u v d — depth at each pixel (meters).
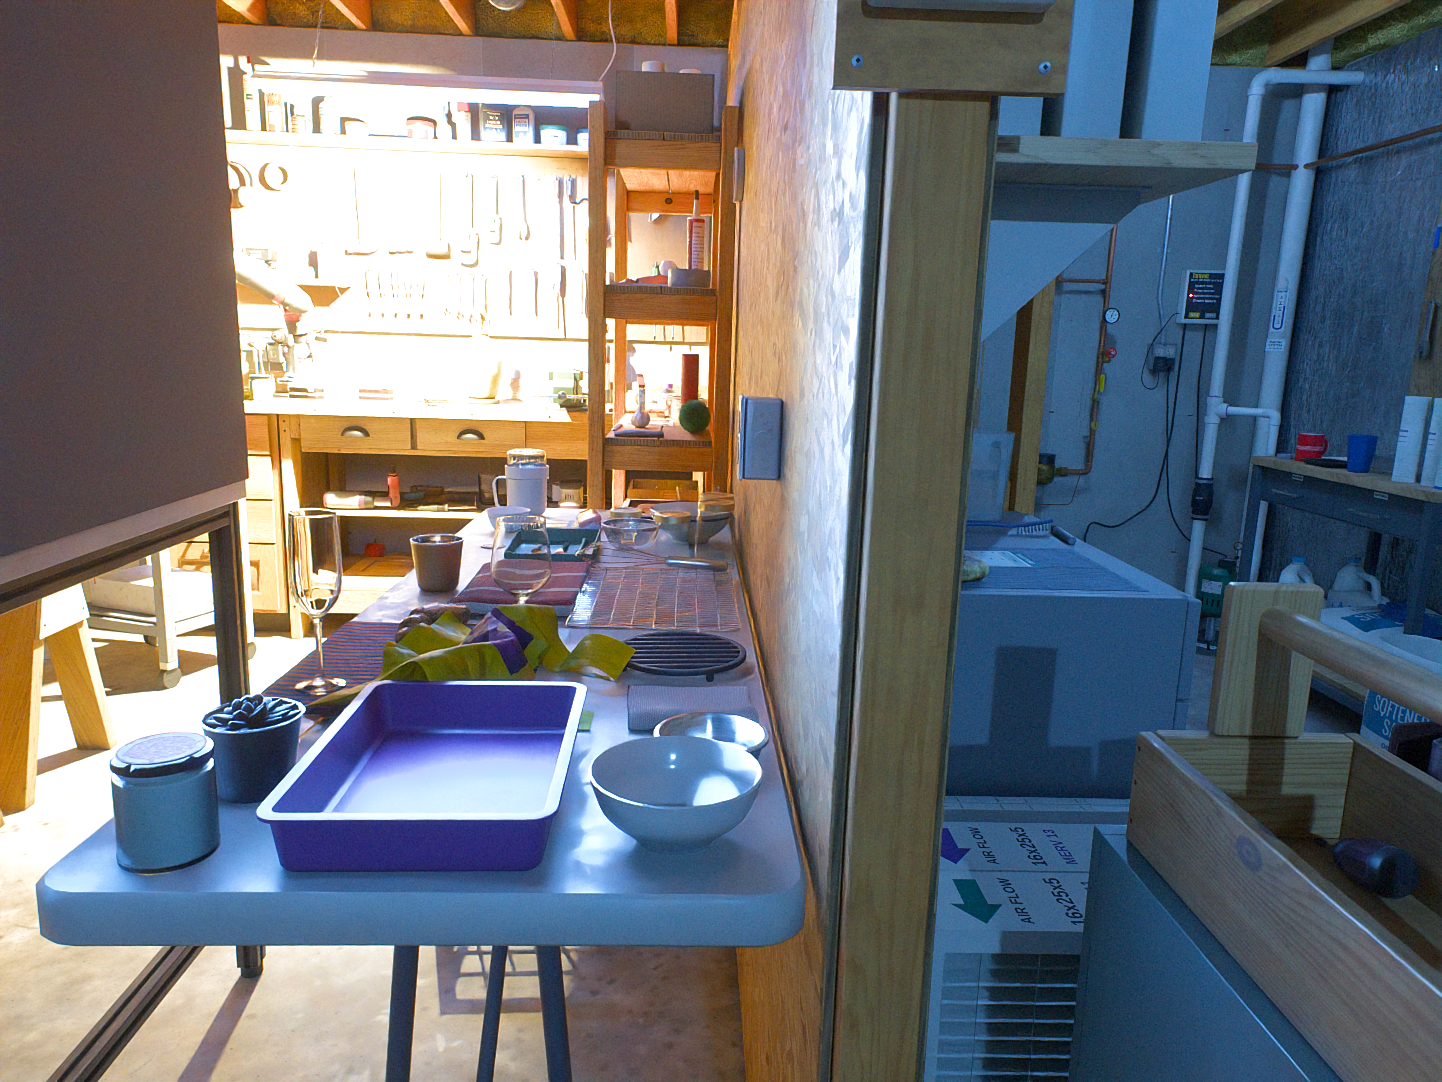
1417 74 3.643
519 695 1.101
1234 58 4.179
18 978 1.845
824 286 0.891
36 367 1.159
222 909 0.780
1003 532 1.628
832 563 0.804
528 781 0.981
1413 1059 0.453
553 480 4.391
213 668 3.518
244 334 3.922
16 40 1.120
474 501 4.102
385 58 4.038
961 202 0.676
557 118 4.102
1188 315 4.288
